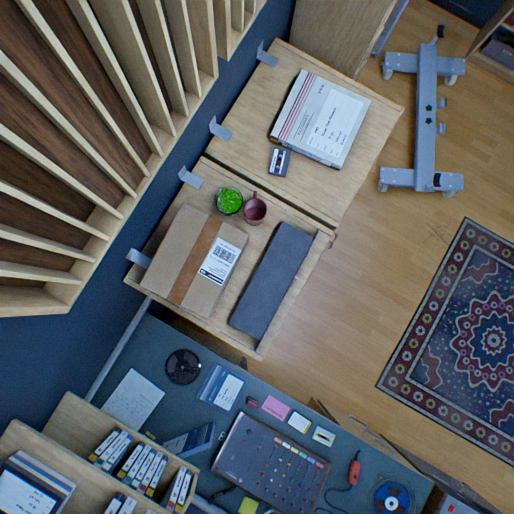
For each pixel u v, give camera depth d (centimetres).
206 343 245.4
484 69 295.8
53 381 127.1
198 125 123.3
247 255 133.5
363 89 141.7
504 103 294.0
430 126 268.6
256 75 141.1
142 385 186.4
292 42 163.0
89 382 172.5
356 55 150.4
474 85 294.9
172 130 78.4
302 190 136.8
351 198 137.0
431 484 186.3
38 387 117.4
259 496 172.1
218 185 136.0
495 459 264.3
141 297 176.8
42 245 56.8
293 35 158.9
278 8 134.3
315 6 139.4
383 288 275.0
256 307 127.5
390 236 279.5
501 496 261.7
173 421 185.7
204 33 70.4
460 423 265.6
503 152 289.5
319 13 141.3
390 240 279.1
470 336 272.6
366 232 279.2
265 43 142.3
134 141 70.7
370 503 184.4
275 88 140.7
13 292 65.1
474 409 267.0
